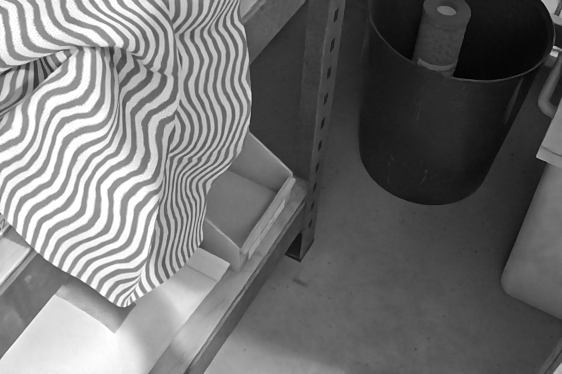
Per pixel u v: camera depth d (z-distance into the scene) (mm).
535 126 1237
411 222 1110
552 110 891
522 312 1026
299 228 988
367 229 1100
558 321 1019
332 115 1231
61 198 448
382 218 1113
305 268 1056
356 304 1025
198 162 583
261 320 1005
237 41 567
